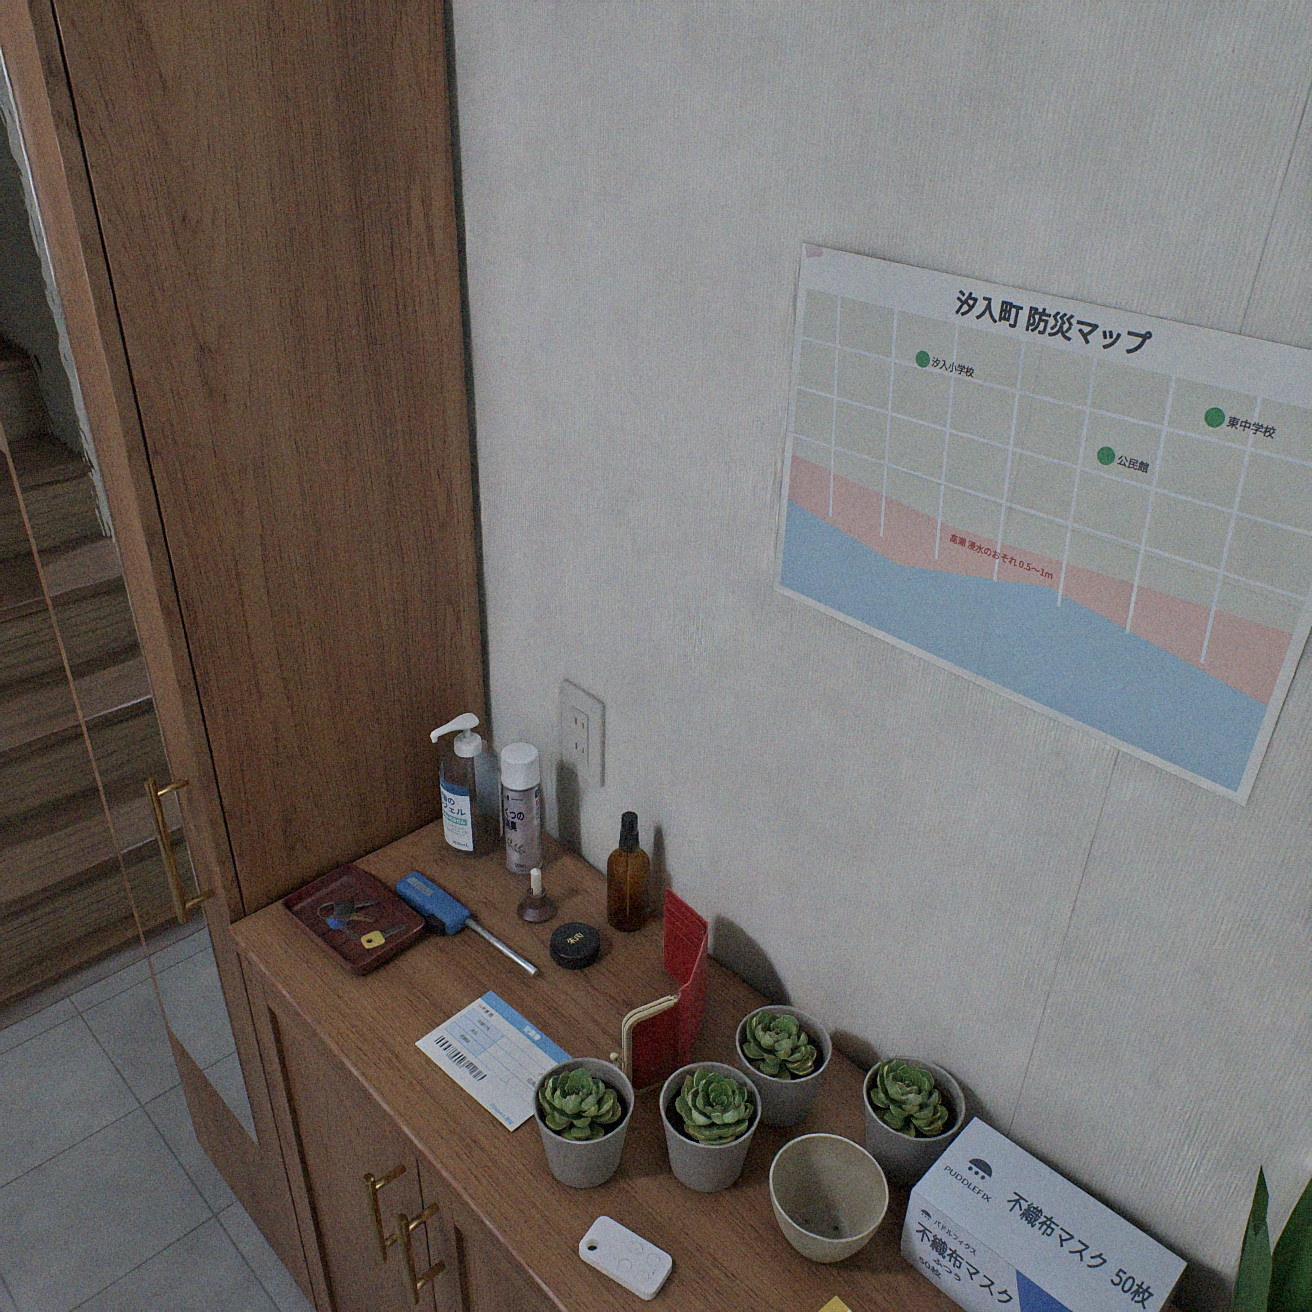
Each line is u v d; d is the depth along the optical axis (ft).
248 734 4.016
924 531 2.887
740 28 2.780
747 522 3.343
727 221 3.014
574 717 4.334
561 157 3.385
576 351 3.638
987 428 2.657
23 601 8.393
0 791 8.104
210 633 3.757
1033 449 2.590
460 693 4.661
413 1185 3.747
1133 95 2.191
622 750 4.222
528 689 4.559
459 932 4.264
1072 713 2.756
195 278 3.280
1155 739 2.619
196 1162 6.692
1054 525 2.616
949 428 2.731
